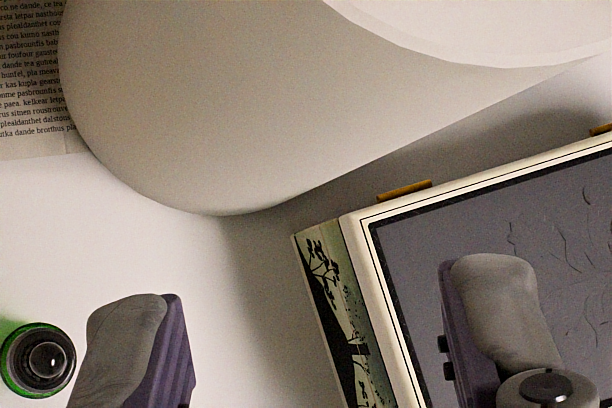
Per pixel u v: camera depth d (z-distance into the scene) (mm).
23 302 519
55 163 527
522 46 270
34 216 523
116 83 428
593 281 486
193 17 325
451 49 267
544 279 482
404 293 470
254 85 333
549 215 485
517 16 270
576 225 487
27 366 451
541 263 482
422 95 300
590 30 274
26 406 515
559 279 483
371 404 507
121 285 528
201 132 399
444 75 280
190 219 536
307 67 302
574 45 273
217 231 538
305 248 528
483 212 479
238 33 309
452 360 200
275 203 518
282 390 538
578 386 174
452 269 206
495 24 269
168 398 193
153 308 206
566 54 273
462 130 566
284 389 538
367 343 490
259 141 379
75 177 528
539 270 482
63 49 507
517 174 484
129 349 197
